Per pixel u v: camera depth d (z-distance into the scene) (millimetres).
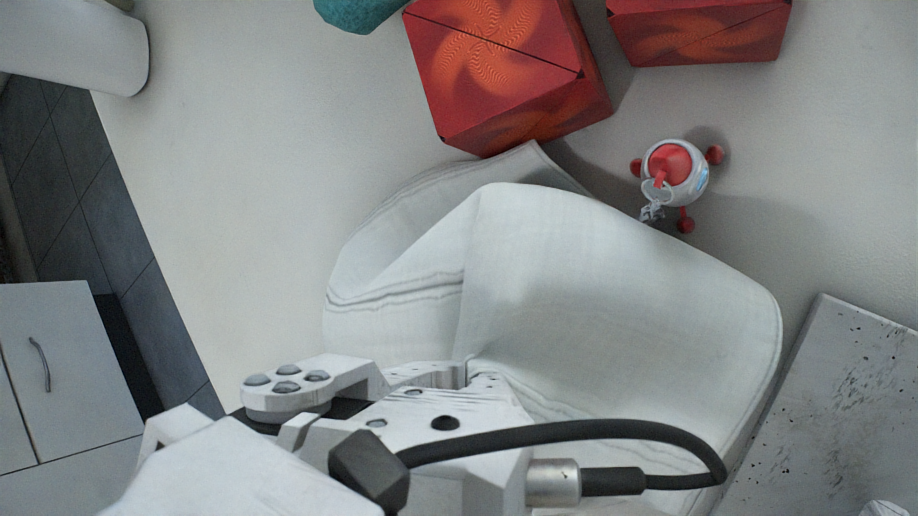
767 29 177
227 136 348
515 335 187
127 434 1346
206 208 359
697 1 166
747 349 180
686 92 224
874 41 190
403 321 208
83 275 1736
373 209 277
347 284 258
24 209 1939
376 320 215
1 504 1020
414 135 284
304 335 322
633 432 89
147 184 389
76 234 1751
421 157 283
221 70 350
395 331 210
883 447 186
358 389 144
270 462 76
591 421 88
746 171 215
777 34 180
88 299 1478
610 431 87
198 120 361
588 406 190
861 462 190
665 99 228
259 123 334
